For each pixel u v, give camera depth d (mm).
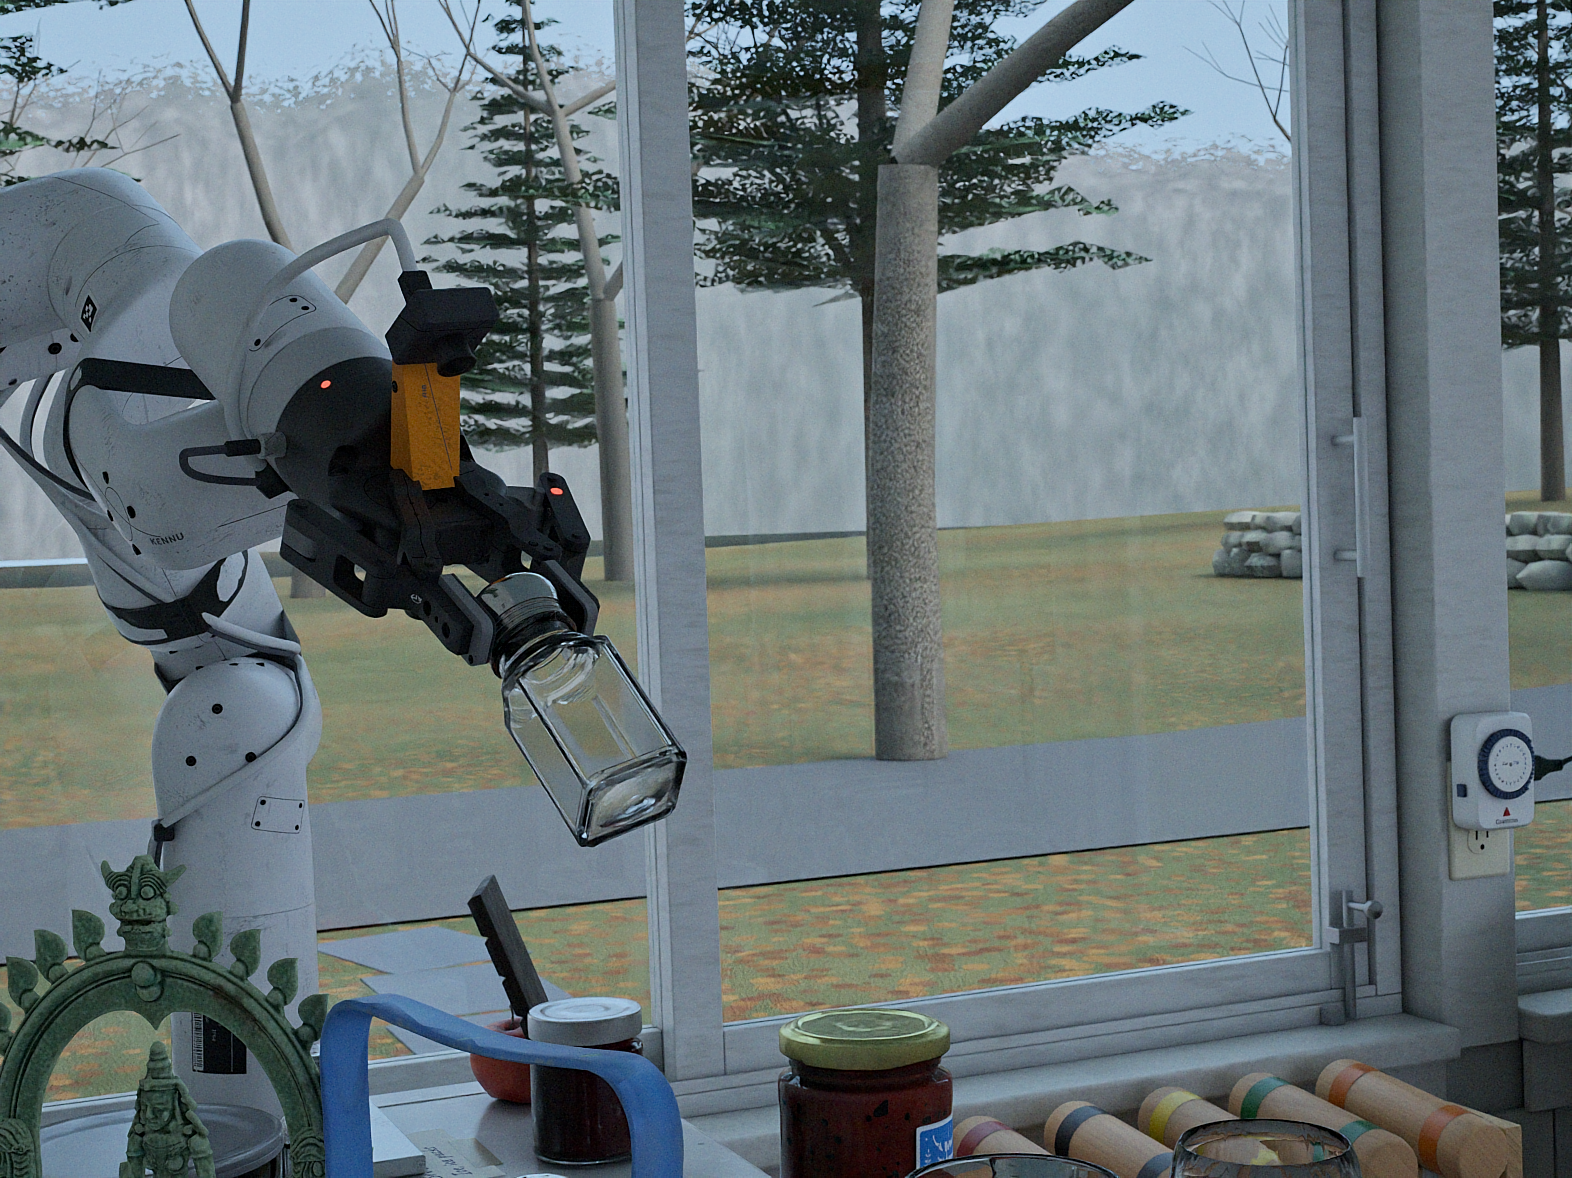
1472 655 2127
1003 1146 1772
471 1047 771
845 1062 1066
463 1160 1446
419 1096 1617
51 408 1428
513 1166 1430
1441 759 2114
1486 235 2124
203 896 1413
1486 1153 1818
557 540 980
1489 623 2134
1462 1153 1808
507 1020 1607
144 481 1061
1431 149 2097
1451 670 2117
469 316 921
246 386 1007
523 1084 1567
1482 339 2125
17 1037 907
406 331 922
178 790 1409
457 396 955
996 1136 1790
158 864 1426
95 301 1189
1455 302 2111
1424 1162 1849
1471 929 2132
